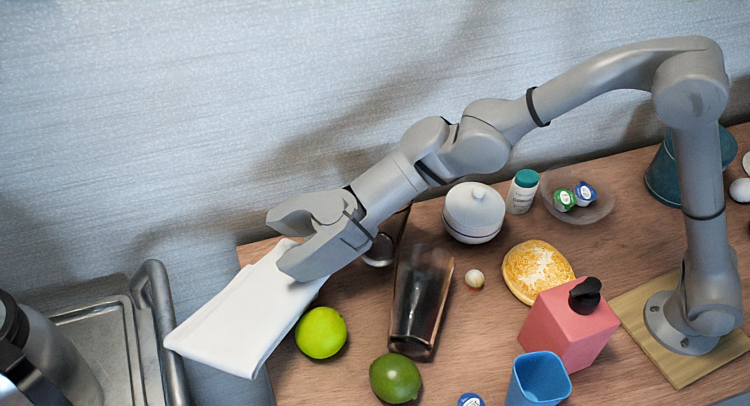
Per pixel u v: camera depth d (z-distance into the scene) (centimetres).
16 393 68.5
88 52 69.2
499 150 72.9
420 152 76.8
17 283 93.2
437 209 106.6
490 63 90.9
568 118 107.0
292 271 80.6
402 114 92.9
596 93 66.0
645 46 63.3
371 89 87.1
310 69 81.0
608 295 97.0
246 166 90.5
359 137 93.6
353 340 90.6
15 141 74.7
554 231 104.5
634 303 95.2
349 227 78.1
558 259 95.4
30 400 64.6
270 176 93.7
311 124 88.4
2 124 72.4
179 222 94.8
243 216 98.5
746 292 98.3
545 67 95.4
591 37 93.7
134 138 80.1
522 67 93.7
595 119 109.7
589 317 79.4
